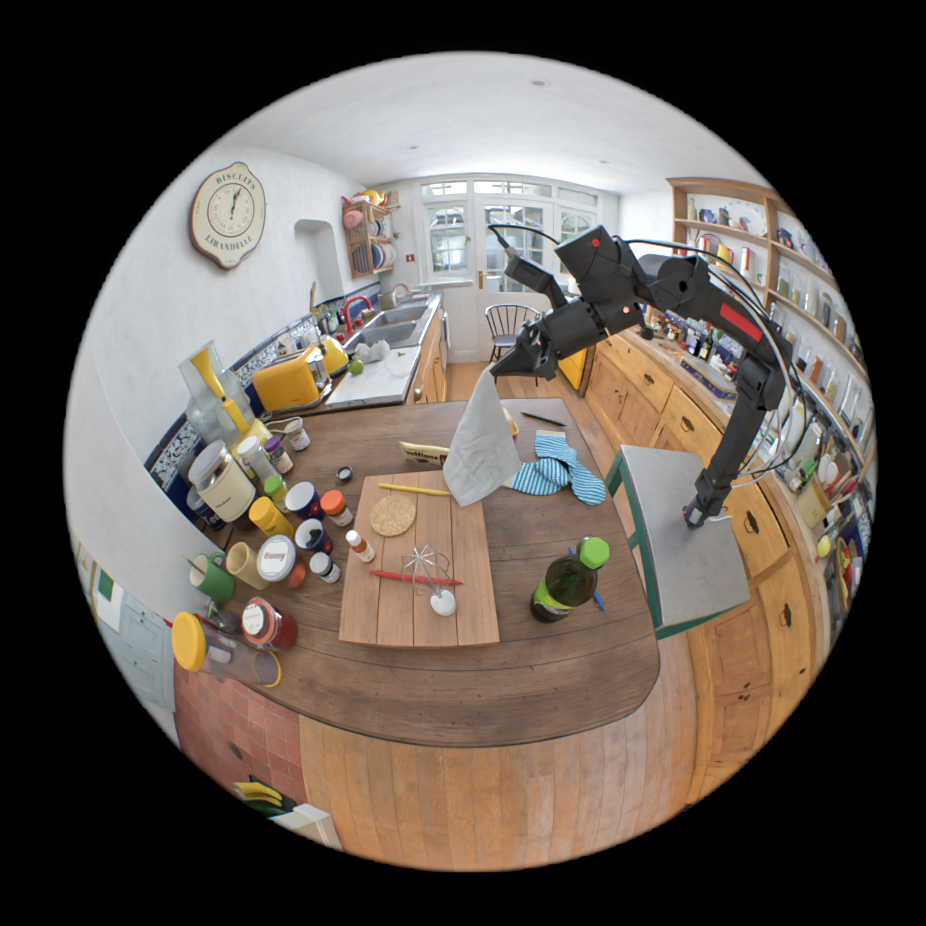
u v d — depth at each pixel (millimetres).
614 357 1652
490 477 414
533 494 532
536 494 529
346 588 327
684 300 157
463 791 415
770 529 435
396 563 359
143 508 184
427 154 895
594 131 358
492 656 316
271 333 870
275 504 480
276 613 307
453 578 342
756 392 196
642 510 482
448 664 308
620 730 555
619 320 204
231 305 566
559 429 680
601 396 2007
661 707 571
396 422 735
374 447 662
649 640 290
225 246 373
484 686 281
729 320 153
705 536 406
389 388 828
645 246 1430
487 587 330
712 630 650
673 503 482
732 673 387
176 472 413
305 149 353
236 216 329
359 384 874
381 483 463
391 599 319
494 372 323
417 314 1875
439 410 766
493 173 1386
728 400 804
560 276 2259
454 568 352
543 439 637
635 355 1378
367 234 1364
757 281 482
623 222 1549
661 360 1123
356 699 254
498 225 194
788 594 262
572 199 3878
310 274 1263
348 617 295
